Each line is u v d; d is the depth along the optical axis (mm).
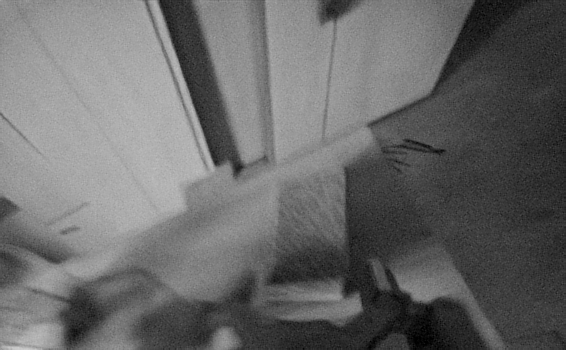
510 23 989
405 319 94
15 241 1332
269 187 220
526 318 702
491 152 869
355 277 169
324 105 974
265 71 845
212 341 129
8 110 795
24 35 659
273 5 699
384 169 185
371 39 809
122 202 1165
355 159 196
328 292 157
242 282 133
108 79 758
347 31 780
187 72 856
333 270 145
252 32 793
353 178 192
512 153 844
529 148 829
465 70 999
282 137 1064
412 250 161
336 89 928
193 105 929
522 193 798
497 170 845
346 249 149
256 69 884
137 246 261
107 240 1395
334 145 208
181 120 888
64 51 691
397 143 1011
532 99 873
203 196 273
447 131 950
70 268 293
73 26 653
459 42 1047
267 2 691
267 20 724
